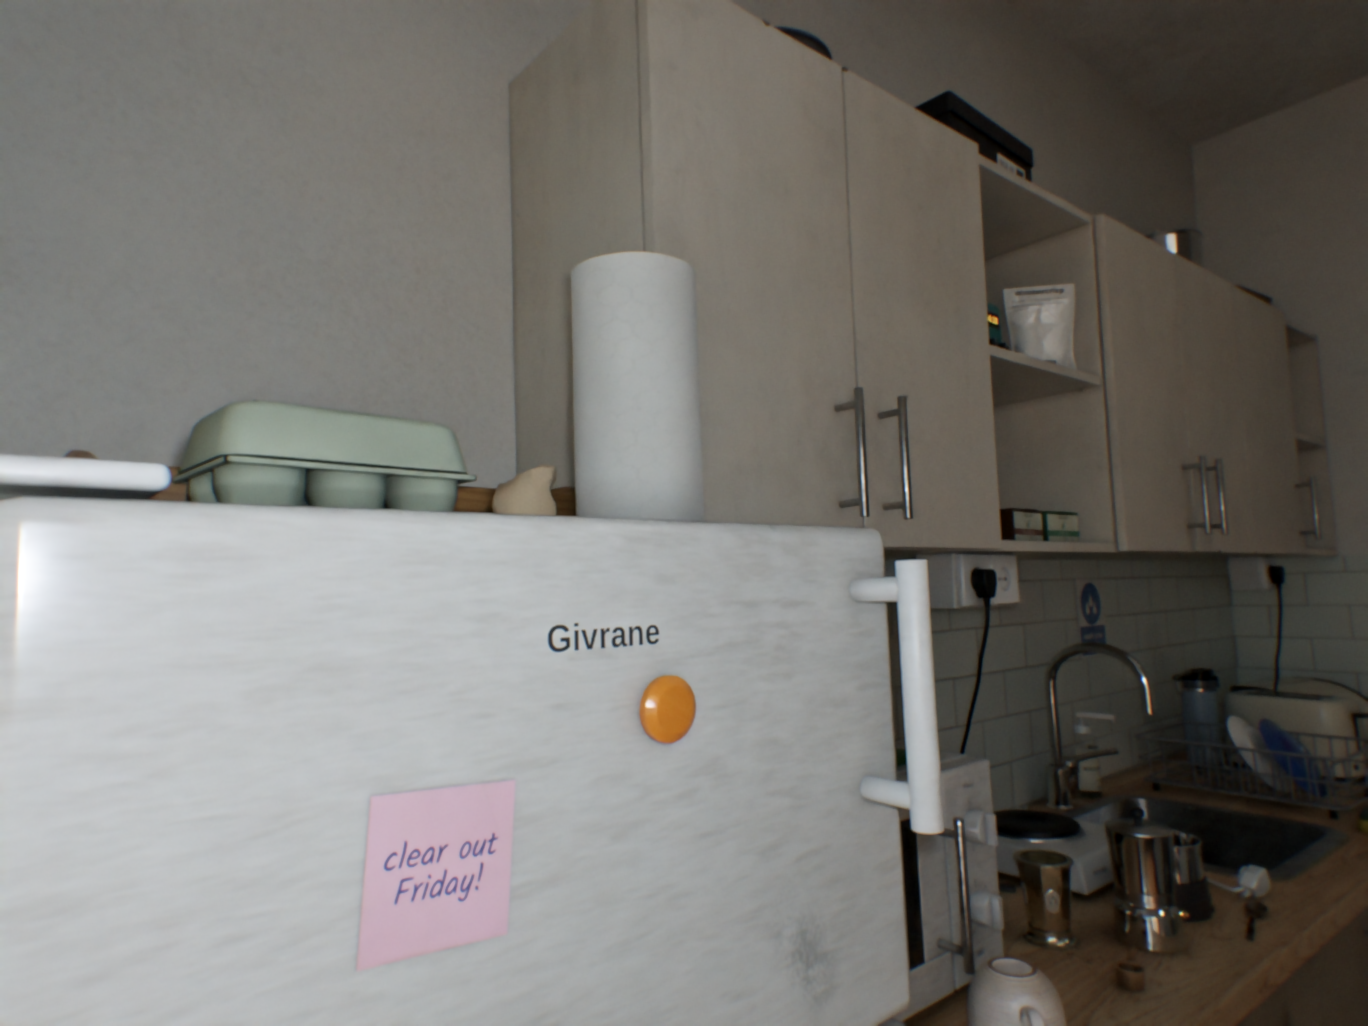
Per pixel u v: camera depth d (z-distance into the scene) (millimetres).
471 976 423
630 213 983
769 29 1108
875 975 614
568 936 459
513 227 1199
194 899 352
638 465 683
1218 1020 1015
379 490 541
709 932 521
